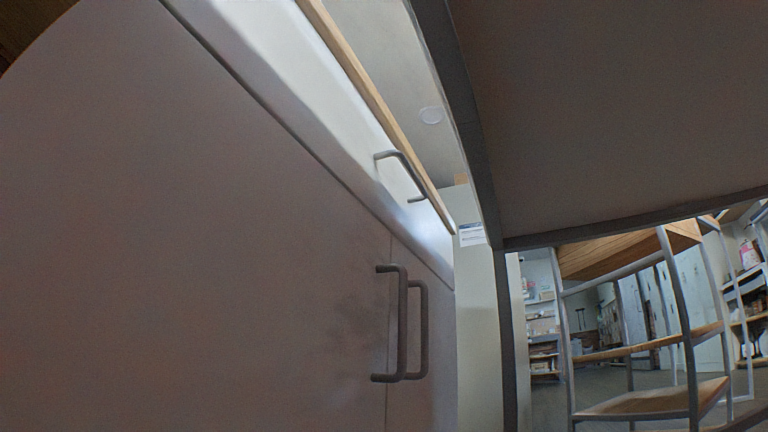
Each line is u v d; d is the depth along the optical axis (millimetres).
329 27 301
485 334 1693
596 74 300
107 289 89
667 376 1980
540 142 422
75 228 80
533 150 439
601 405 821
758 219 1011
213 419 117
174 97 135
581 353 6140
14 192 55
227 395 131
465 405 1526
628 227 605
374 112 414
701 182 465
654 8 203
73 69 78
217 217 155
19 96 54
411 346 384
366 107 392
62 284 70
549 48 282
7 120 50
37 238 63
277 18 232
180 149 137
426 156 2340
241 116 183
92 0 80
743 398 580
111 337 85
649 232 723
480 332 1712
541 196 557
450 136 2127
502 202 583
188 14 142
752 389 551
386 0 1262
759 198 436
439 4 226
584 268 969
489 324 1712
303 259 221
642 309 3096
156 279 113
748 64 201
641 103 324
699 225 981
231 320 149
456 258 2016
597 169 468
